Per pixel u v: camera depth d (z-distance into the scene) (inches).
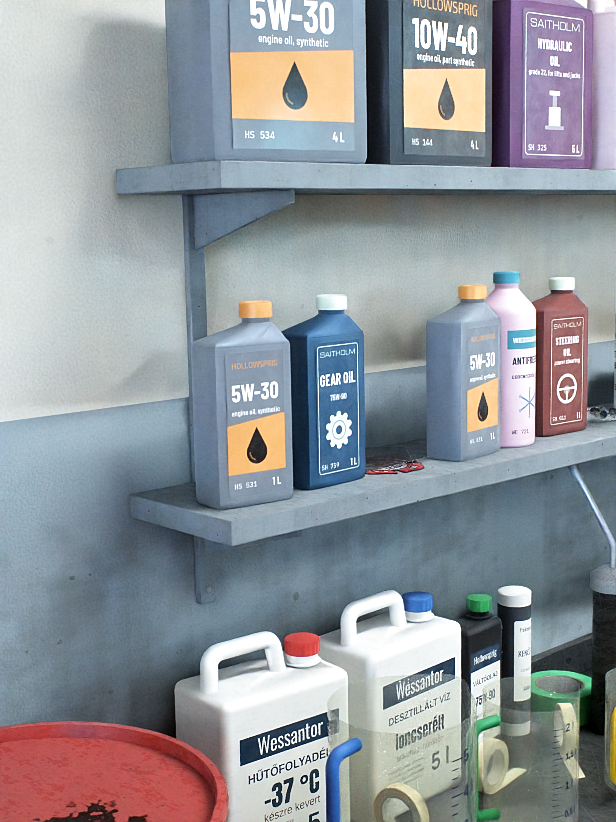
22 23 54.65
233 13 53.46
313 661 62.91
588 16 70.11
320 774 61.90
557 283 74.27
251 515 55.45
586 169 69.25
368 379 71.50
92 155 57.71
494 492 80.38
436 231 74.09
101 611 60.69
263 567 67.54
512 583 82.66
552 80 68.66
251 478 57.05
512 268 79.26
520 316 69.34
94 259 58.36
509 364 69.67
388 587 74.48
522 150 67.74
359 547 72.44
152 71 59.45
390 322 72.24
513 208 78.71
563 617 87.02
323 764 61.95
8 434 56.27
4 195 54.92
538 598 84.80
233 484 56.54
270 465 57.55
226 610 66.08
